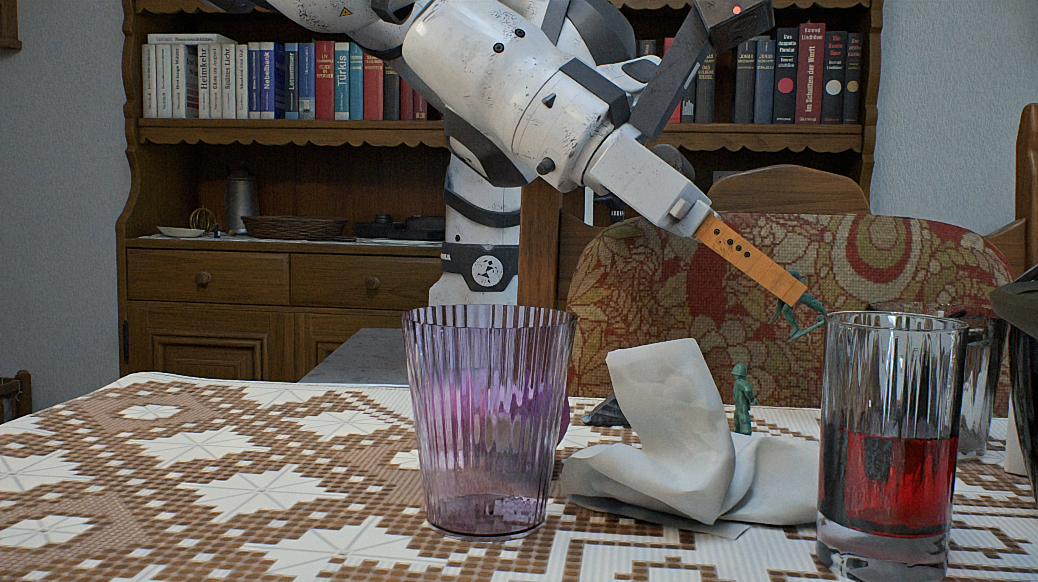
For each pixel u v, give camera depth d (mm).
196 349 2169
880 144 2267
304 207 2477
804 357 727
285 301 2122
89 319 2610
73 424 600
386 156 2432
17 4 2541
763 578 376
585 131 620
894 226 741
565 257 827
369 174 2443
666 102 634
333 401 680
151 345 2173
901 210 2276
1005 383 712
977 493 492
